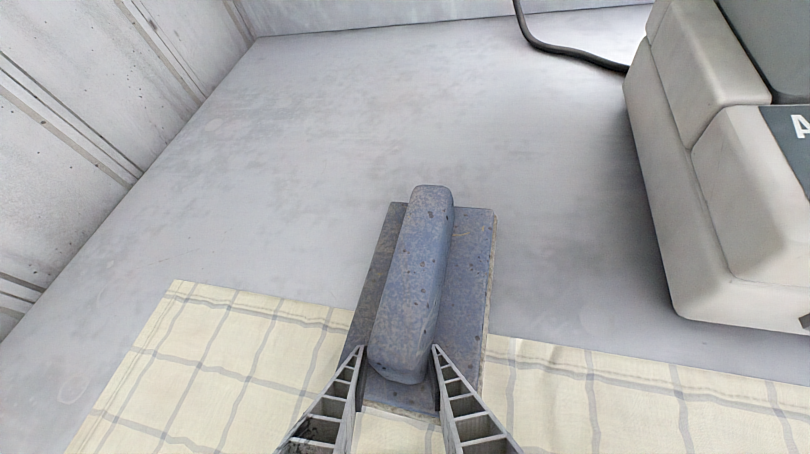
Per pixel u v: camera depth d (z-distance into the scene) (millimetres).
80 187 270
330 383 112
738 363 138
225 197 256
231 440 156
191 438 160
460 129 251
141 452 161
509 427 139
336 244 211
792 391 129
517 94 262
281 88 335
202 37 368
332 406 103
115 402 177
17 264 238
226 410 164
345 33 379
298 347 176
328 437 93
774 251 97
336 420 92
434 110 270
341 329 177
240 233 232
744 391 132
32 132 240
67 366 196
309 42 382
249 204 247
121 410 174
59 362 199
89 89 271
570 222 190
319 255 209
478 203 209
